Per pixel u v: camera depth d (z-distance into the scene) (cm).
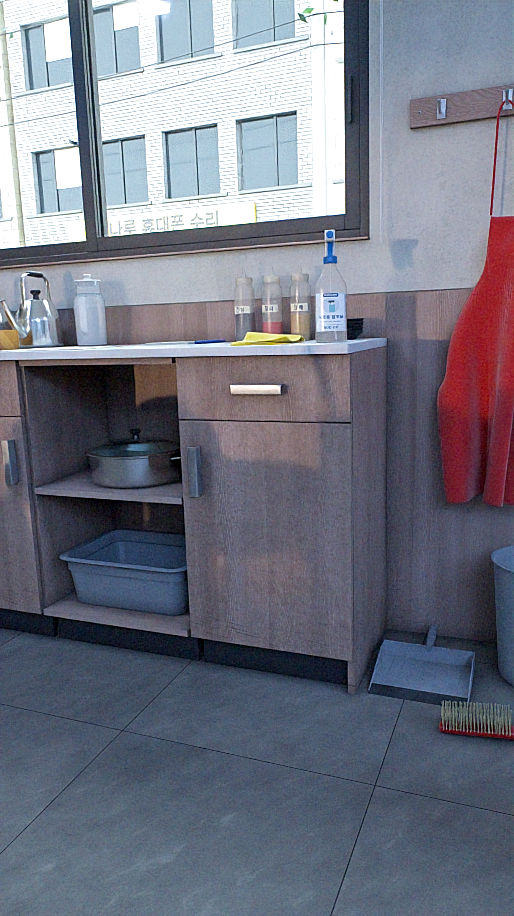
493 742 152.8
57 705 174.4
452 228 182.5
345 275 195.4
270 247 202.0
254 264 204.8
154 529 234.7
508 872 116.8
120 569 198.7
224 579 179.8
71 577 217.7
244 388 164.4
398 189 185.6
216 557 179.4
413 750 151.0
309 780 142.3
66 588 215.5
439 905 110.7
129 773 146.6
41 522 203.1
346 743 154.4
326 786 140.3
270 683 181.4
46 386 202.7
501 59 170.7
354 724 161.6
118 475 192.9
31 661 198.3
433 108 177.0
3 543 206.2
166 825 130.9
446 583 201.7
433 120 177.6
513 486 180.5
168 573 192.7
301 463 165.4
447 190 181.1
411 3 175.7
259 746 154.5
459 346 180.7
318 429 162.2
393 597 208.7
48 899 114.7
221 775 144.9
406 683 178.2
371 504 183.6
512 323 170.6
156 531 228.5
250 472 171.0
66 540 214.5
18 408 194.2
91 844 126.7
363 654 182.0
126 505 237.1
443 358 189.7
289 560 171.6
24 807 137.2
